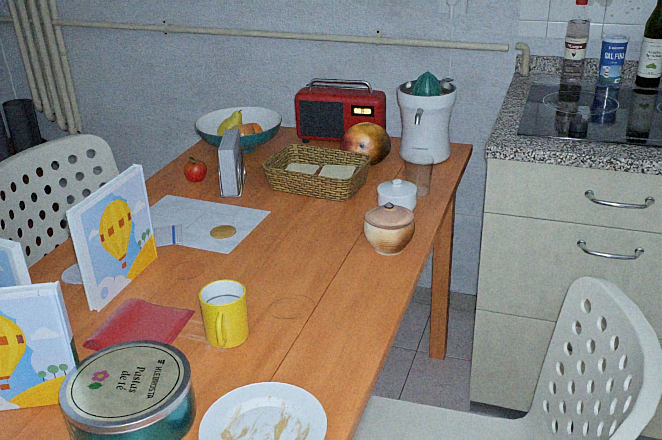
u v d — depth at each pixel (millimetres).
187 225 1623
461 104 2192
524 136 1619
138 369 1054
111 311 1328
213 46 2385
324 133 2008
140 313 1306
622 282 1664
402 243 1446
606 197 1581
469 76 2143
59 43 2552
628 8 1906
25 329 1032
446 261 2118
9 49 2681
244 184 1815
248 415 1065
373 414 1461
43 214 2749
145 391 1010
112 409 980
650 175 1526
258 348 1215
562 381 1265
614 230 1611
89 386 1024
